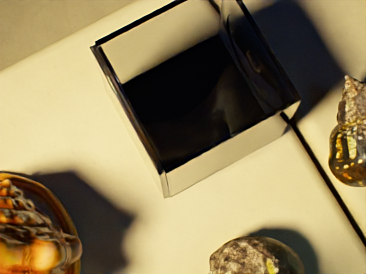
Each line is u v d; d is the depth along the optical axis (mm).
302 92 417
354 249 395
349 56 423
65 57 422
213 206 401
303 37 426
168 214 399
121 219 399
